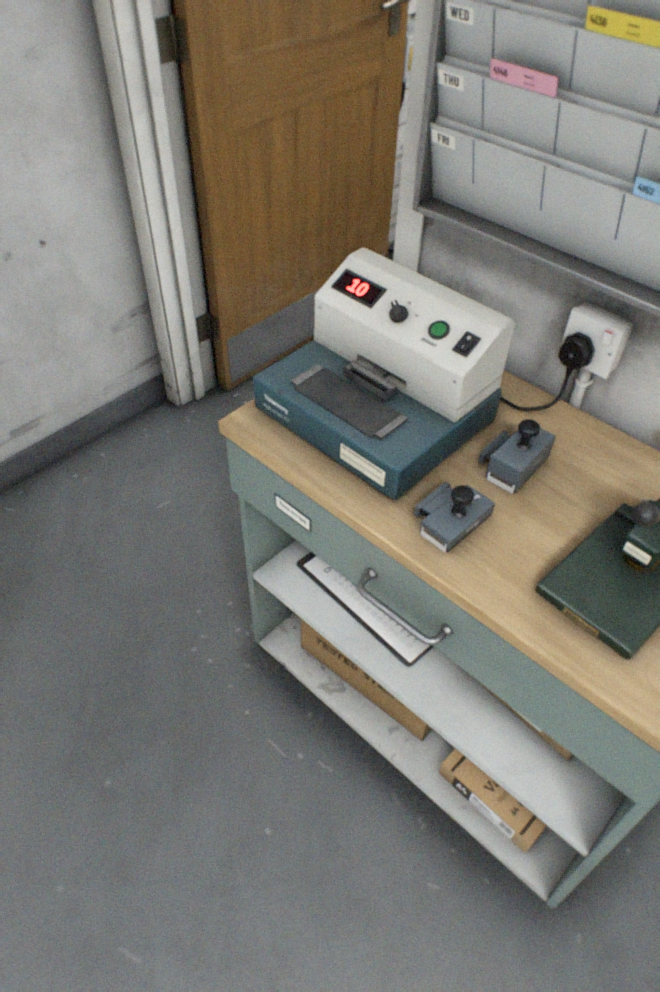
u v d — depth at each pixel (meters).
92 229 1.864
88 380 2.111
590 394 1.210
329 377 1.133
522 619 0.923
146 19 1.587
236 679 1.692
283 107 1.940
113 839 1.451
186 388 2.317
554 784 1.190
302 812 1.492
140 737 1.594
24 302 1.830
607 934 1.352
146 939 1.335
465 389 1.033
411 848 1.448
